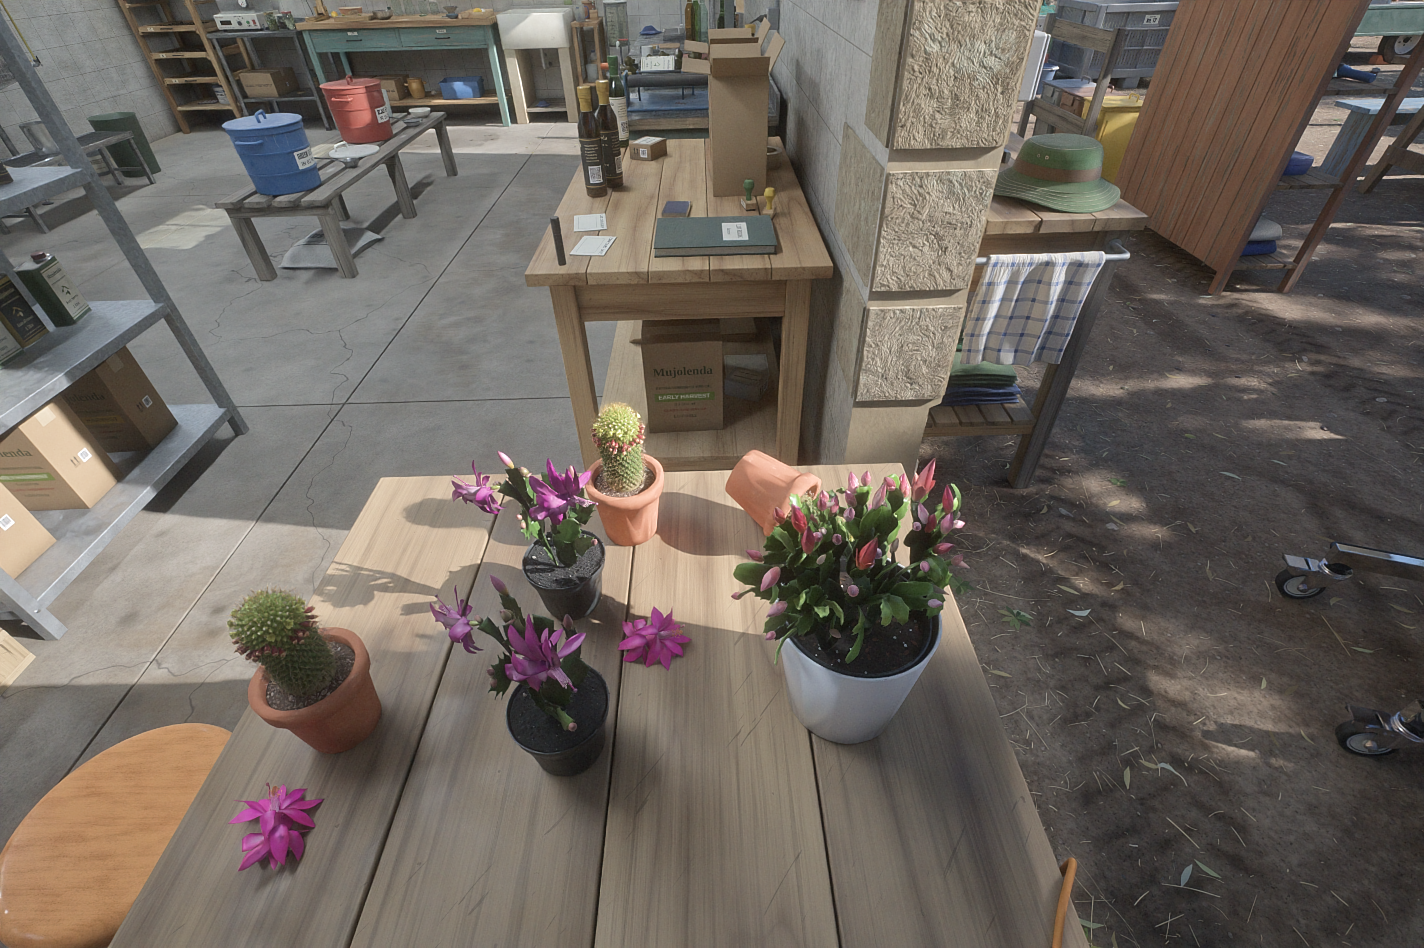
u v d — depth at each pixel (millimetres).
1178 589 1750
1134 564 1822
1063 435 2293
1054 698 1512
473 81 6153
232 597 1796
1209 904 1188
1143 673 1558
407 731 623
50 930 805
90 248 3930
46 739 1483
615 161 1914
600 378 2649
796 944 486
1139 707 1491
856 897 509
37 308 2047
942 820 551
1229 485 2070
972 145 1109
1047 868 522
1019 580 1788
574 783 582
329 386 2644
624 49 6439
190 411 2303
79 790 938
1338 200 2847
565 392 2572
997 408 1952
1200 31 3150
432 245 3851
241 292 3383
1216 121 3068
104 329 1923
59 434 1828
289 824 550
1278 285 3195
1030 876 517
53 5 5171
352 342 2932
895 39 1044
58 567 1732
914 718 623
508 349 2852
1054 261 1497
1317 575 1644
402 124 4482
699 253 1530
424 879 525
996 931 490
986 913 499
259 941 494
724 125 1755
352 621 726
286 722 542
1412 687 1515
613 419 708
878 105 1158
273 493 2134
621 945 487
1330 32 2502
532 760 599
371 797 576
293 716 541
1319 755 1397
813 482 753
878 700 533
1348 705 1356
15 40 1630
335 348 2892
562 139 5821
